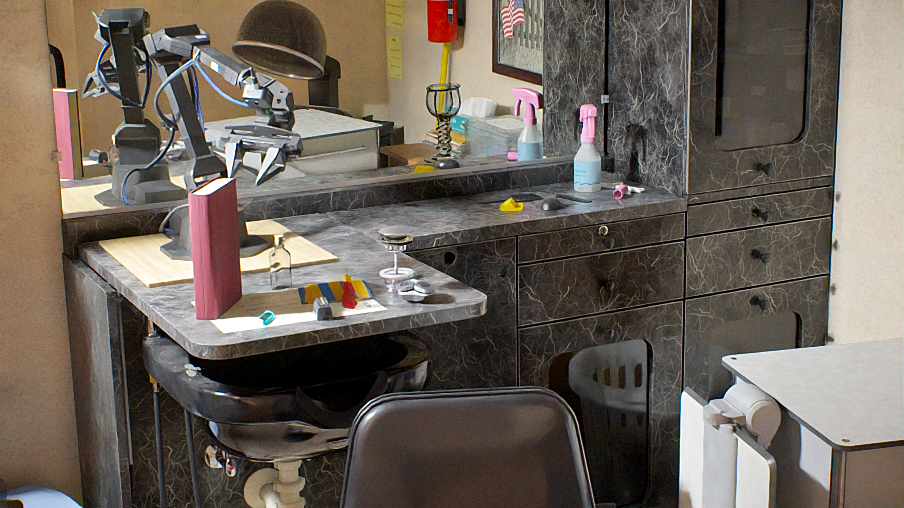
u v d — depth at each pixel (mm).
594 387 3883
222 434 2749
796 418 2337
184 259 2997
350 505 2486
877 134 3556
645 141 3632
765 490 2263
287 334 2549
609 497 3642
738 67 3546
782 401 2395
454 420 2481
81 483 3356
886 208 3561
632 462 3826
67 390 3301
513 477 2492
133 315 3017
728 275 3619
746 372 2532
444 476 2479
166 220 3126
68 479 3345
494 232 3290
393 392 2756
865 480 2254
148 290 2827
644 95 3611
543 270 3373
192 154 3039
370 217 3376
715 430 2388
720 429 2375
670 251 3524
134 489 3098
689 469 2552
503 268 3293
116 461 3025
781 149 3610
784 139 3669
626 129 3698
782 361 2584
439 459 2477
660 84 3546
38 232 3197
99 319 2996
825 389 2445
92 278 3019
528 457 2492
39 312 3235
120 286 2901
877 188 3579
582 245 3407
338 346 3063
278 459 2764
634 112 3658
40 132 3154
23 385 3253
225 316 2655
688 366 3622
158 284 2849
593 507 2540
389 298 2748
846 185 3674
